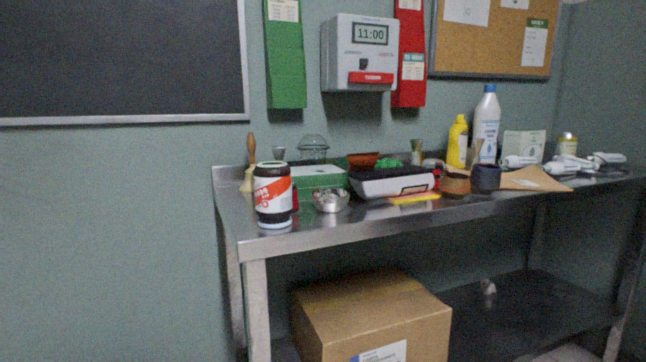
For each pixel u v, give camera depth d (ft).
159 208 3.079
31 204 2.690
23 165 2.615
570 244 4.963
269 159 3.390
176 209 3.141
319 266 3.916
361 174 2.502
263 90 3.215
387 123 3.851
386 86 3.227
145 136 2.904
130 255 3.070
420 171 2.654
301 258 3.795
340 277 3.660
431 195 2.737
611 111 4.322
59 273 2.876
